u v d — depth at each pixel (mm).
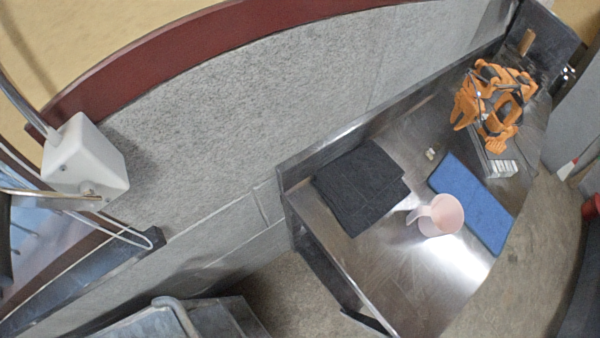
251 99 281
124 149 206
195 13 157
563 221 1217
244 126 311
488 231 450
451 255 434
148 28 145
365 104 490
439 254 438
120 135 192
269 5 190
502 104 434
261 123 328
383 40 347
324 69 321
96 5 99
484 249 433
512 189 513
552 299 880
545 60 758
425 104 670
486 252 428
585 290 685
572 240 1099
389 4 278
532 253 1129
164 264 462
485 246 434
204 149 293
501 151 508
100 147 156
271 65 259
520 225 1262
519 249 1166
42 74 97
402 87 547
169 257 453
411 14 331
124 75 151
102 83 141
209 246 544
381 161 544
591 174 1154
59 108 121
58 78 111
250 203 503
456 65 644
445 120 638
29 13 57
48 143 122
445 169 543
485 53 834
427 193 515
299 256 1244
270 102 307
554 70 728
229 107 268
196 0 153
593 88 727
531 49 813
